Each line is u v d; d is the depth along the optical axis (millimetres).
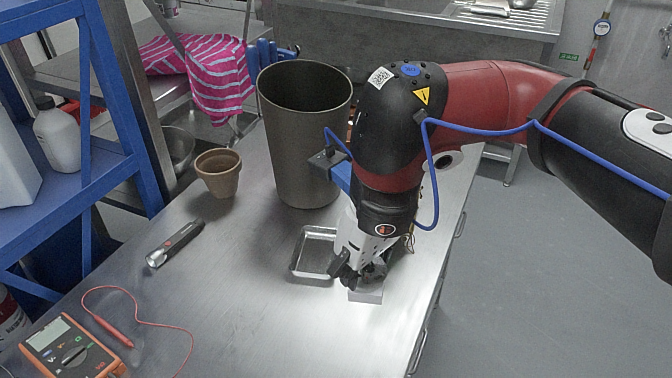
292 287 914
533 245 2104
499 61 450
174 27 1383
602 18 2301
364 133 433
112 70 889
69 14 778
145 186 1059
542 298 1867
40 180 931
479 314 1805
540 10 2168
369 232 501
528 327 1759
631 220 317
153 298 892
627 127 335
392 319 855
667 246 289
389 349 806
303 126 905
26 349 765
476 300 1859
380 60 2317
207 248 998
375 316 860
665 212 287
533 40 1962
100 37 846
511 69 438
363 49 2320
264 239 1020
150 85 1073
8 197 857
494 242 2119
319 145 945
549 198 2371
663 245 291
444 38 2116
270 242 1013
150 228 1047
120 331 833
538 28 1976
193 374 768
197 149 1482
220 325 844
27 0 771
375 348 807
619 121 343
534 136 410
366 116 422
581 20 2407
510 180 2412
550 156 398
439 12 2543
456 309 1824
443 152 443
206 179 1061
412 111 399
